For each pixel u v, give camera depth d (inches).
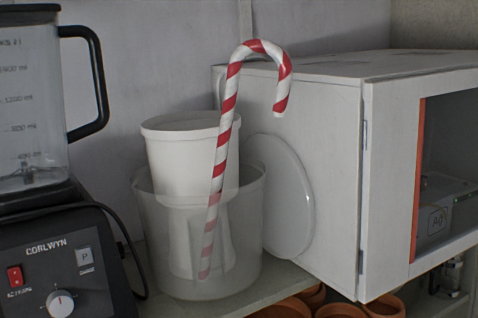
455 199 36.67
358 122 22.91
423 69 24.89
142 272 24.96
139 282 29.69
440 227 31.64
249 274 29.93
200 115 31.74
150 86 33.64
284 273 29.79
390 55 36.65
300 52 40.69
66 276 21.61
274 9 38.13
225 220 29.95
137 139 34.01
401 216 25.44
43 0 28.35
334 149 24.94
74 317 21.98
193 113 31.71
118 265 23.01
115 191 33.97
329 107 24.60
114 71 31.91
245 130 33.15
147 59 33.04
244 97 32.32
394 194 24.61
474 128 39.76
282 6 38.51
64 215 21.77
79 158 31.92
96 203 22.76
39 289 20.98
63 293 21.13
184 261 29.43
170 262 30.62
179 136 25.44
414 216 26.14
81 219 21.91
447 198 31.33
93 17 30.28
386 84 22.24
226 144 23.75
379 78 22.90
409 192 25.35
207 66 35.87
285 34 39.34
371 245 24.50
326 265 27.73
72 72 30.35
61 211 22.16
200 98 36.17
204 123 31.65
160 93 34.20
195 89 35.75
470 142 40.38
